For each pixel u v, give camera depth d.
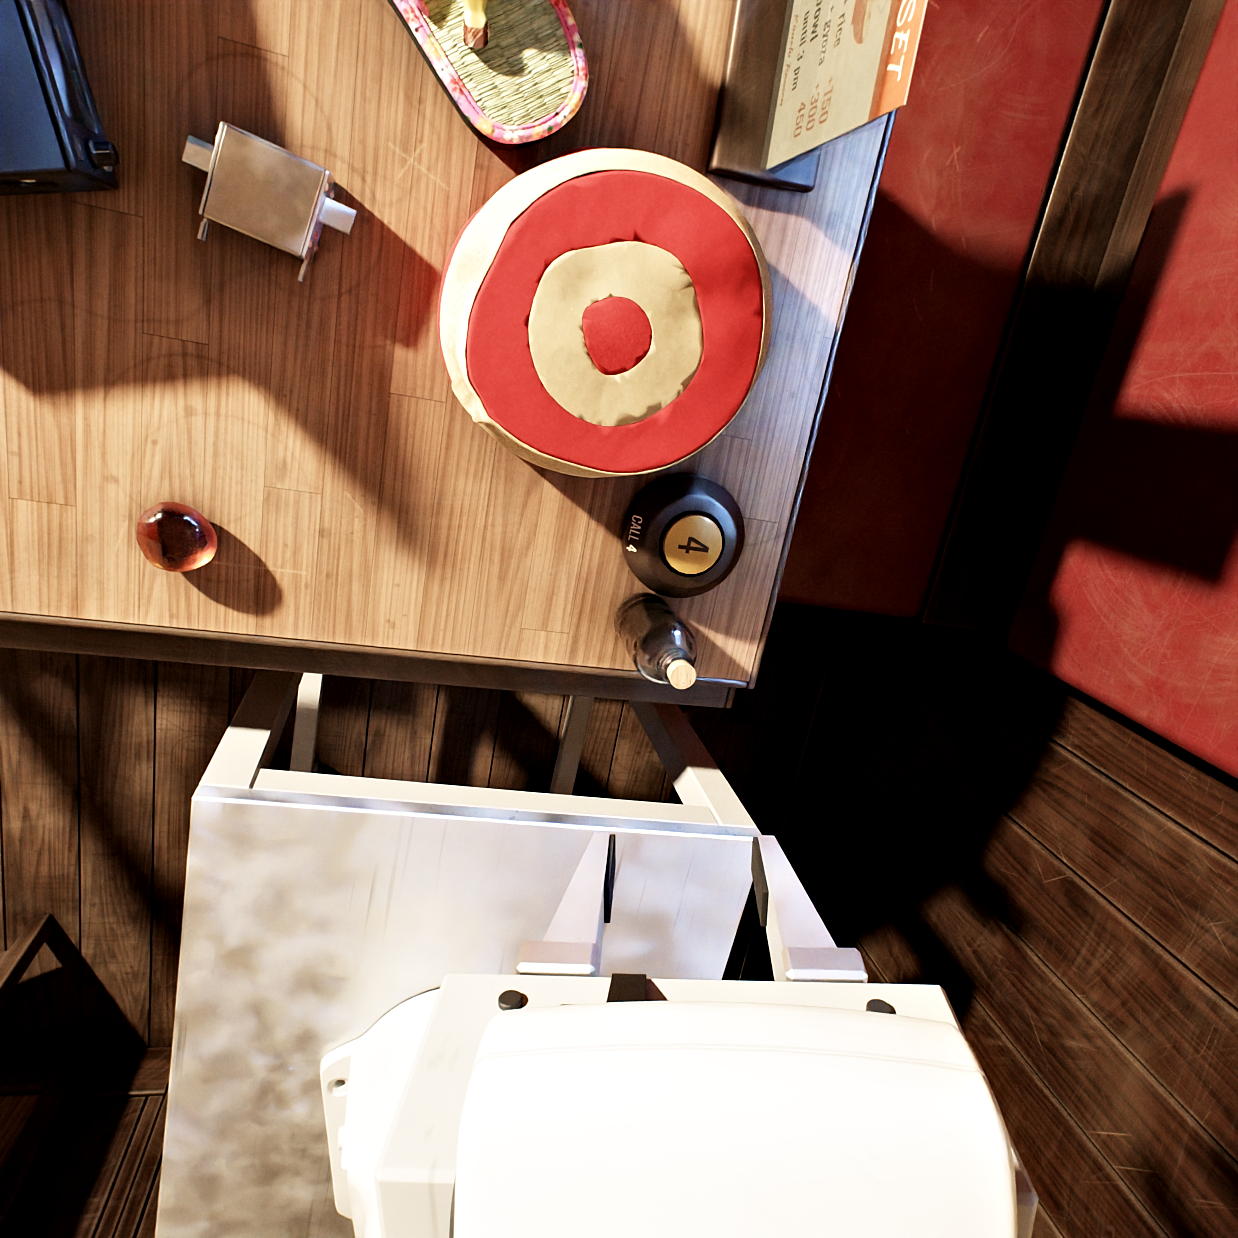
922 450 0.853
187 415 0.451
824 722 1.315
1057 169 0.794
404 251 0.448
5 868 1.222
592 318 0.415
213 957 0.525
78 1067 1.277
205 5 0.395
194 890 0.507
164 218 0.419
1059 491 0.807
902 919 1.067
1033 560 0.833
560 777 1.145
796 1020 0.101
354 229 0.439
